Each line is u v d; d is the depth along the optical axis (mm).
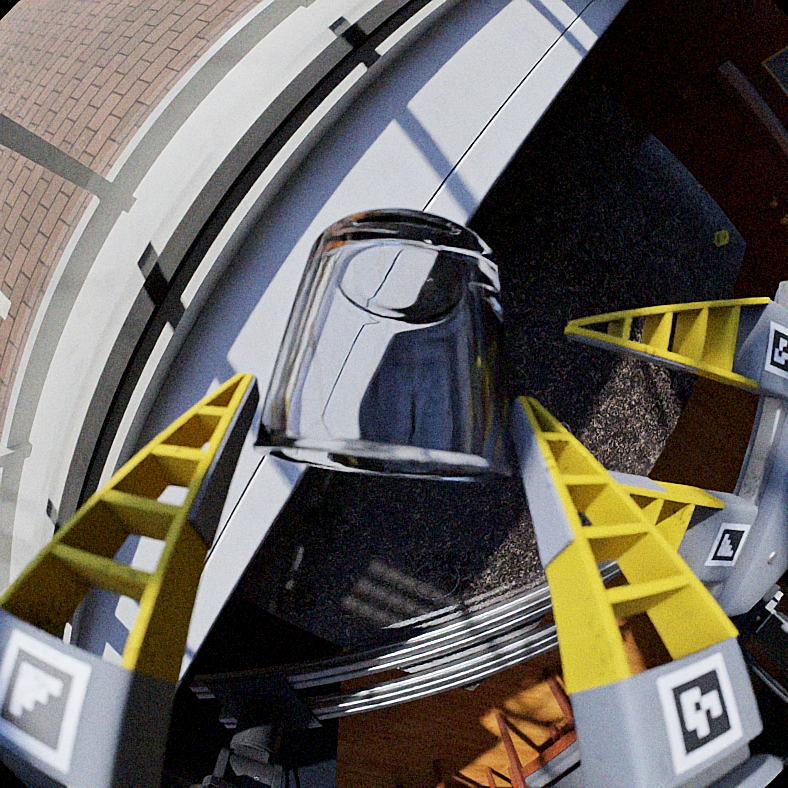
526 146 378
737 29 304
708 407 1326
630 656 1471
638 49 535
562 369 411
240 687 391
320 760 546
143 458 67
